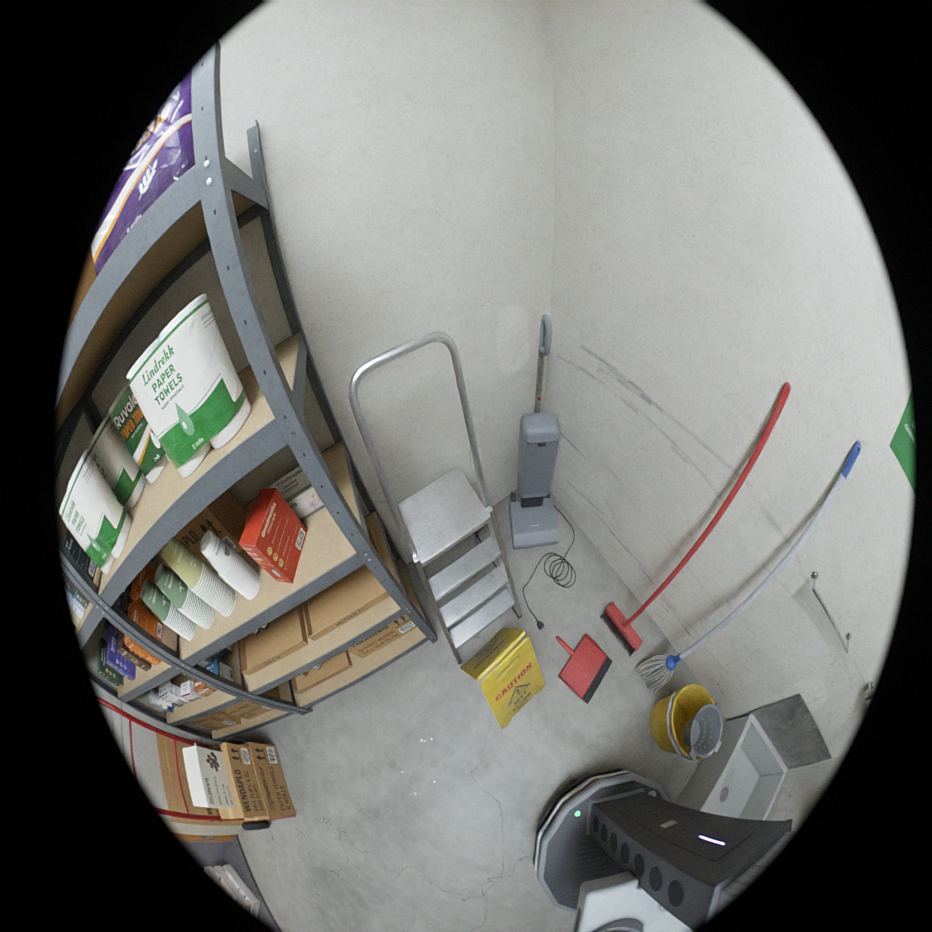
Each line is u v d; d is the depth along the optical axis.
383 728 0.984
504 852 0.589
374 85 0.335
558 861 0.429
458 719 1.032
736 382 0.537
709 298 0.525
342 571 0.621
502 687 0.767
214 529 0.516
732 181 0.282
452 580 0.975
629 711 0.949
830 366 0.215
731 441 0.609
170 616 0.321
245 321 0.245
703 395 0.666
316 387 0.744
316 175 0.421
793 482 0.406
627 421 1.027
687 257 0.531
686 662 1.010
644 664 1.038
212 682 0.453
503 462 1.604
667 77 0.225
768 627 0.520
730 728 0.620
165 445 0.226
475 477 1.520
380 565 0.695
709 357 0.600
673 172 0.422
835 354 0.190
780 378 0.388
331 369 0.765
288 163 0.350
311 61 0.184
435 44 0.306
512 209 0.804
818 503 0.317
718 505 0.714
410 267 0.745
